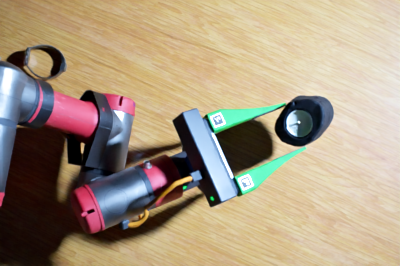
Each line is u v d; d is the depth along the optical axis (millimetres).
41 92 834
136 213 878
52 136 1084
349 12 1117
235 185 934
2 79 779
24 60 1072
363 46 1109
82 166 953
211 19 1112
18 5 1113
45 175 1075
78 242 1062
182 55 1104
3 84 779
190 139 855
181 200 1072
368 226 1069
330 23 1114
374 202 1074
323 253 1063
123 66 1100
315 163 1082
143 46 1105
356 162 1083
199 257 1061
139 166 890
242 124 1089
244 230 1067
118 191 859
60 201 1070
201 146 851
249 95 1096
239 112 958
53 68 1099
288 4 1117
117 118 948
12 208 1068
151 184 873
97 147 926
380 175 1080
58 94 875
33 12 1112
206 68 1101
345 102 1096
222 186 846
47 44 1104
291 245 1064
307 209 1072
